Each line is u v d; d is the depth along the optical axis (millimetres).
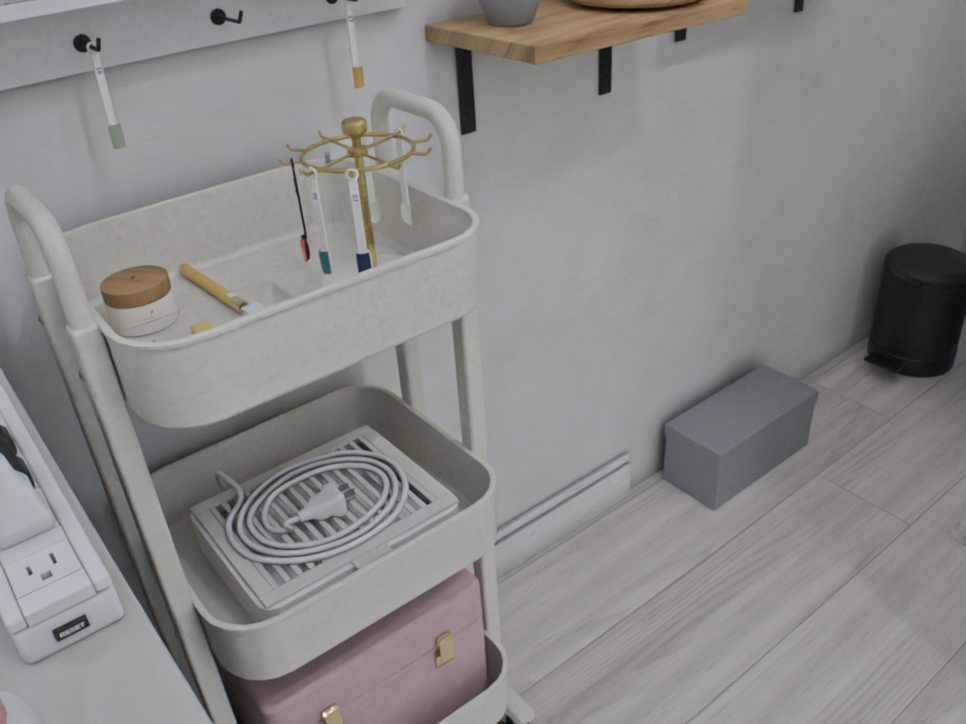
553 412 1401
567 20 952
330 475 973
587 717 1229
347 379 1107
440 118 769
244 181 879
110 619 438
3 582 427
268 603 791
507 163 1135
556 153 1183
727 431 1566
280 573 823
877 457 1678
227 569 846
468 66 1031
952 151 1969
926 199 1976
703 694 1249
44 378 859
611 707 1240
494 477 909
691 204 1418
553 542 1527
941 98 1835
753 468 1612
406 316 720
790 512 1563
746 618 1363
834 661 1282
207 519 894
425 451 1033
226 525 875
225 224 884
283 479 935
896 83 1688
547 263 1257
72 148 792
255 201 895
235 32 834
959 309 1818
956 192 2070
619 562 1484
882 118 1705
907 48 1664
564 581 1454
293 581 813
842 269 1842
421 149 1041
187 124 852
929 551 1458
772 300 1704
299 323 656
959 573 1412
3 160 759
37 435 591
